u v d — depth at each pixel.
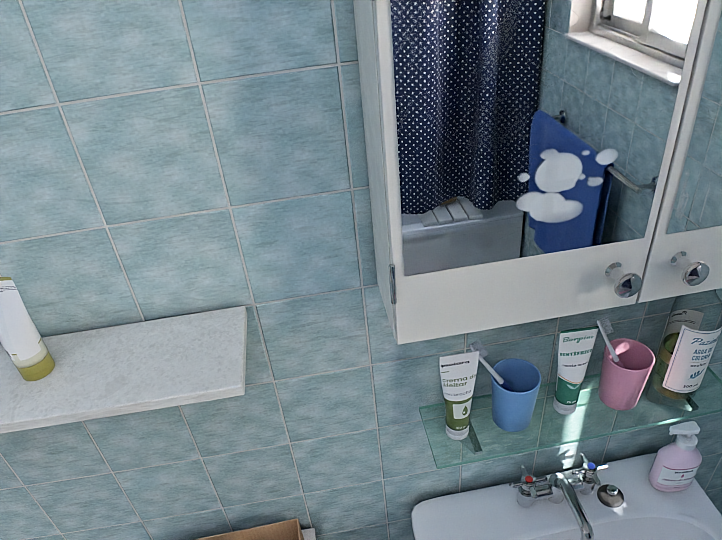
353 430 0.916
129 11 0.523
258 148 0.620
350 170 0.653
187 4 0.527
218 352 0.654
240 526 1.027
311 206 0.671
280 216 0.673
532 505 1.011
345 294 0.754
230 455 0.907
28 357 0.620
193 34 0.543
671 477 0.974
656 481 0.999
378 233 0.639
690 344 0.779
